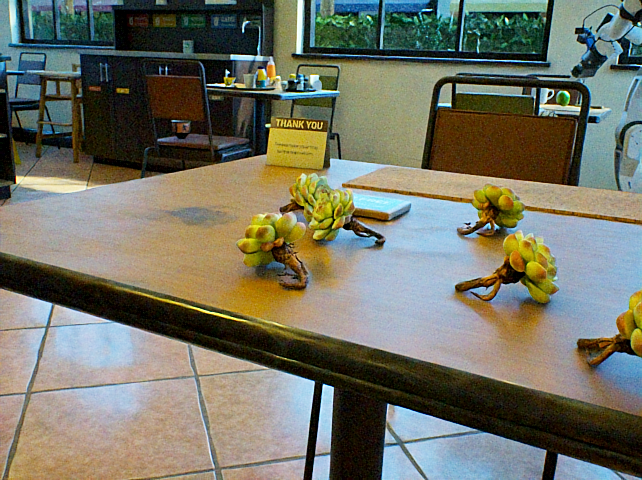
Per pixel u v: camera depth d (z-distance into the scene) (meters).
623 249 0.665
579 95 3.740
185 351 1.998
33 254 0.570
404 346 0.415
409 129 4.468
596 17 3.770
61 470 1.407
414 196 0.891
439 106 3.032
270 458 1.480
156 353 1.977
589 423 0.346
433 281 0.542
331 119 4.471
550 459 1.071
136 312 0.491
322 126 1.082
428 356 0.402
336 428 0.851
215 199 0.822
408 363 0.394
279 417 1.651
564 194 0.928
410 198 0.877
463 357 0.402
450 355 0.404
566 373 0.387
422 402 0.389
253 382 1.824
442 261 0.599
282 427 1.606
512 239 0.491
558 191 0.950
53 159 5.435
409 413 1.694
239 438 1.553
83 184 4.459
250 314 0.456
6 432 1.538
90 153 5.253
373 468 0.855
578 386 0.371
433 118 1.487
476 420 0.375
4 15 6.142
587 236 0.712
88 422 1.594
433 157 1.485
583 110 1.350
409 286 0.527
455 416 0.381
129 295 0.495
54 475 1.389
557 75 3.799
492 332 0.442
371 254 0.612
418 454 1.517
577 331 0.450
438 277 0.553
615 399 0.358
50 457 1.450
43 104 5.412
